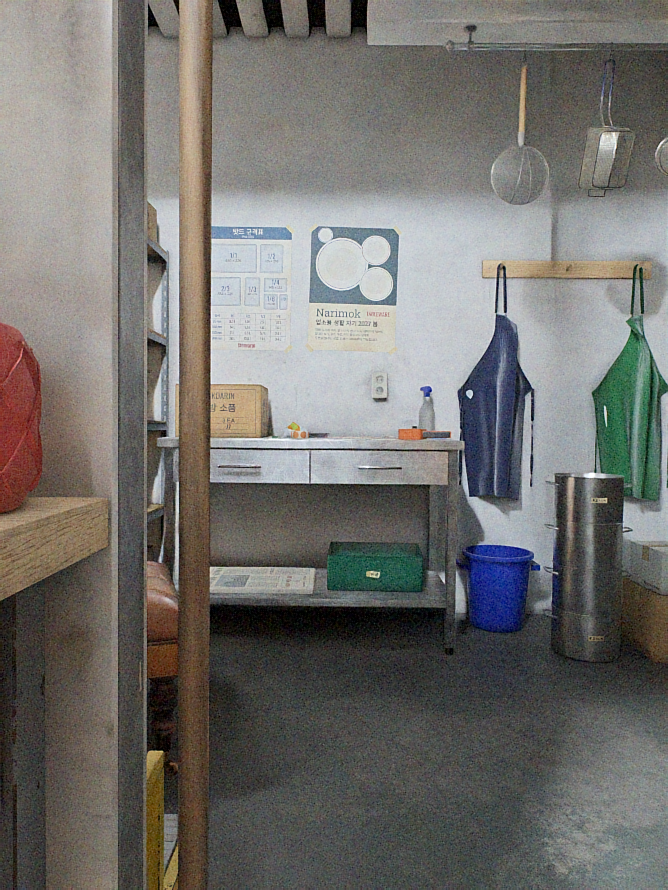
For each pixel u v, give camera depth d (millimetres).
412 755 1699
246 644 2547
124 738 472
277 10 2827
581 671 2299
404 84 2943
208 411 480
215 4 2717
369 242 2964
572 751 1728
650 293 2955
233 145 2960
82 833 452
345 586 2561
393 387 2983
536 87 2935
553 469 2984
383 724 1874
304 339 2982
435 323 2972
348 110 2949
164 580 1812
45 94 438
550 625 2832
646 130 2934
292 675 2235
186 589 476
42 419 445
